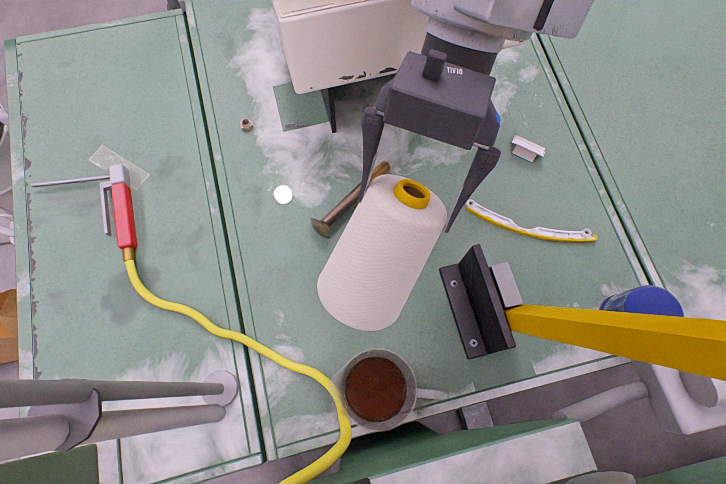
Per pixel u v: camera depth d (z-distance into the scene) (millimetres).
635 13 858
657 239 728
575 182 757
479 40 349
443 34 354
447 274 702
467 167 765
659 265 716
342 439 478
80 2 2005
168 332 682
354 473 432
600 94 807
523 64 826
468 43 350
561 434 410
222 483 1451
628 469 1470
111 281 704
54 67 818
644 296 624
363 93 807
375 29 615
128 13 1990
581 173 762
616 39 841
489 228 733
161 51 830
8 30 1958
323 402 653
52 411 335
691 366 293
